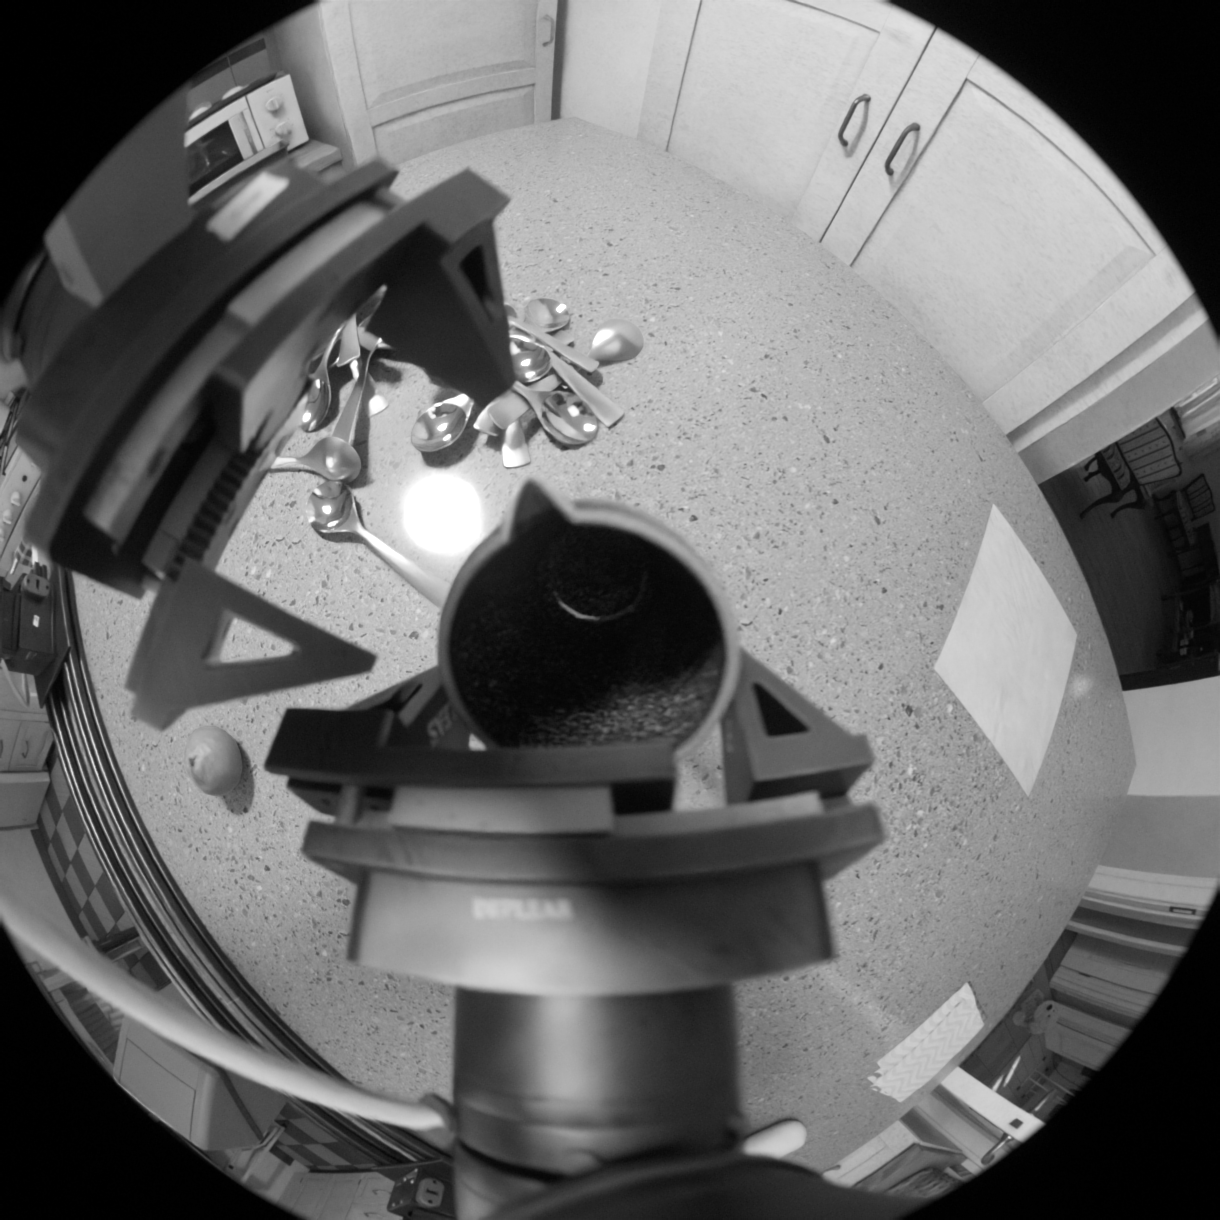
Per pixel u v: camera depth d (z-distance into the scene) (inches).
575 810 2.77
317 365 13.81
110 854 8.79
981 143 6.87
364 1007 10.14
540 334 13.90
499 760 2.97
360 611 12.87
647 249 17.00
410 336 3.89
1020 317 14.00
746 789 3.98
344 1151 25.61
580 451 14.45
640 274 16.53
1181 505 57.61
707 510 14.44
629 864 2.39
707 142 20.37
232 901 10.32
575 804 2.80
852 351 16.88
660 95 18.06
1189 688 17.66
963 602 14.85
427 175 17.89
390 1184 19.71
